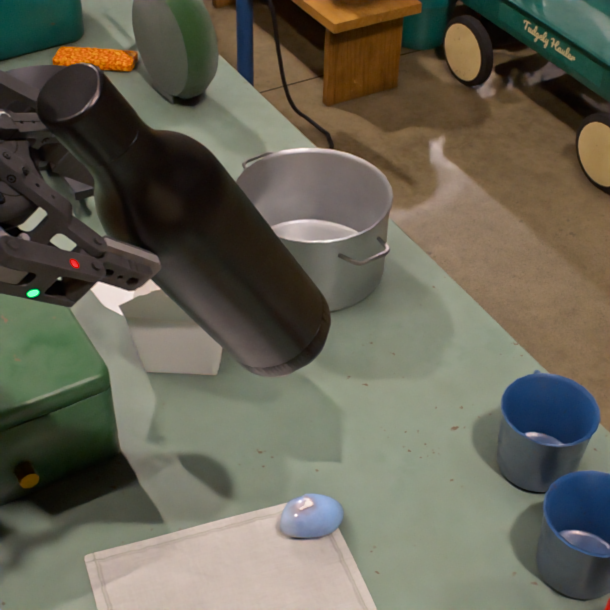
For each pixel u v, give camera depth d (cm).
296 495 96.2
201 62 136.7
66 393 89.8
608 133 251.8
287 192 122.2
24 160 49.9
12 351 92.7
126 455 99.1
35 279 46.5
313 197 123.3
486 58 285.3
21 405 88.2
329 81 283.0
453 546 92.3
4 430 88.6
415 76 301.6
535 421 100.8
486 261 240.5
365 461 99.3
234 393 105.4
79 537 92.0
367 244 110.3
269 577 89.4
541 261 241.0
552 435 101.1
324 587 88.8
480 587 89.2
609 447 101.1
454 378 107.6
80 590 88.0
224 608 87.1
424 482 97.6
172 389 105.5
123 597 87.5
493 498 96.3
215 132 140.2
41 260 45.8
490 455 100.1
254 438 101.1
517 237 247.4
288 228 124.6
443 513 95.0
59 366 91.5
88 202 128.2
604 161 255.9
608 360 217.6
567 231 249.6
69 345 93.4
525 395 98.3
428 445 100.9
